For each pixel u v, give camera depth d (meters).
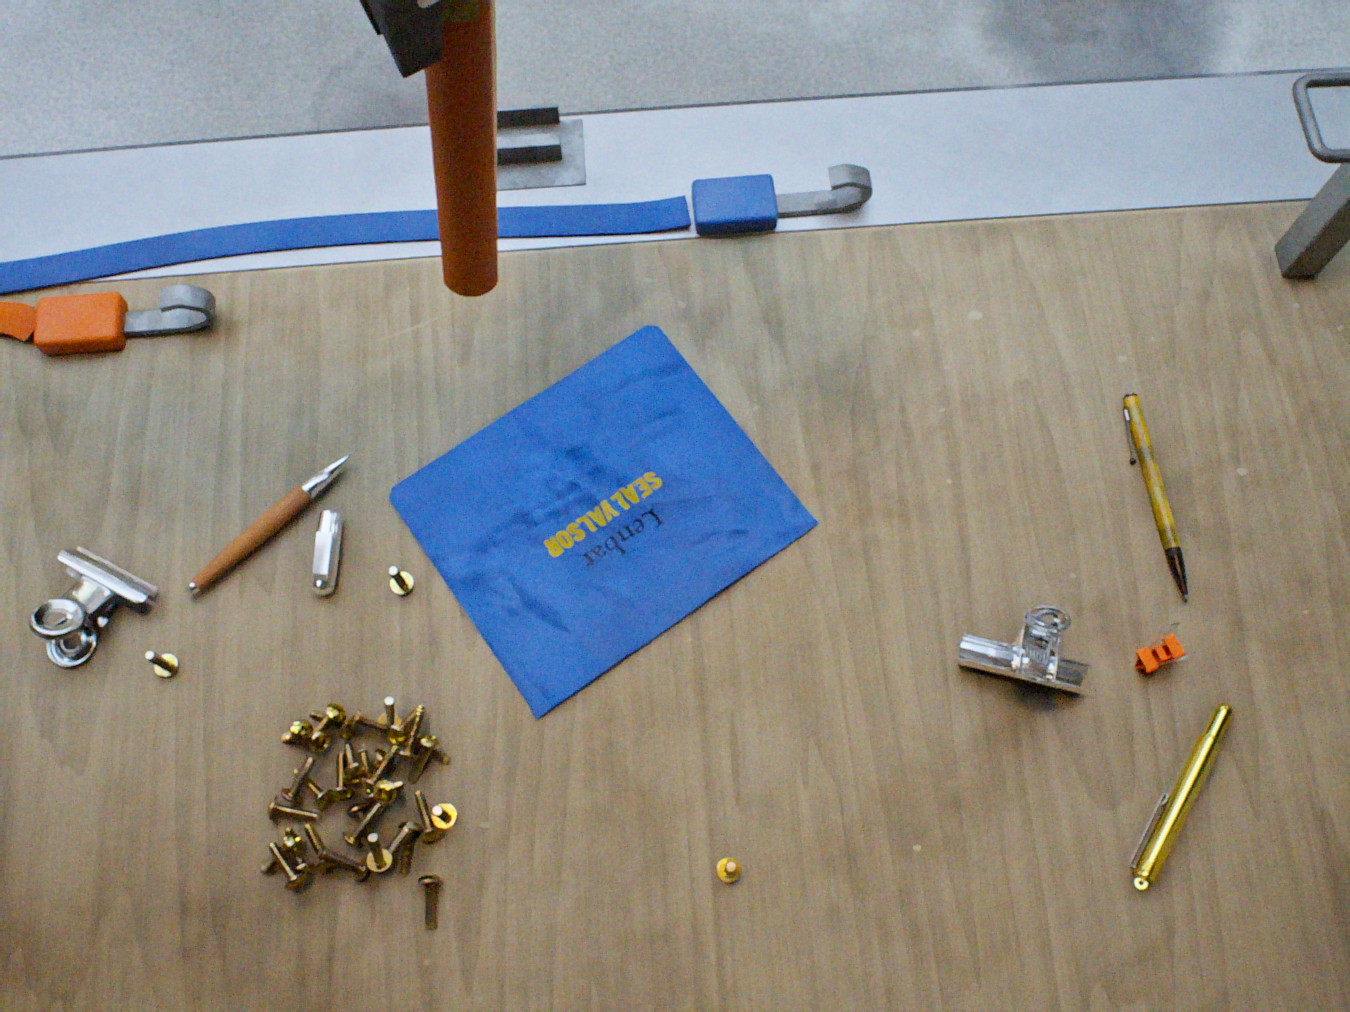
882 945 0.696
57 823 0.721
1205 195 0.857
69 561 0.756
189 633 0.759
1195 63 1.602
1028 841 0.715
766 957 0.695
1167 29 1.621
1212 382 0.811
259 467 0.795
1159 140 0.872
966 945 0.696
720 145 0.872
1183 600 0.762
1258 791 0.723
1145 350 0.819
